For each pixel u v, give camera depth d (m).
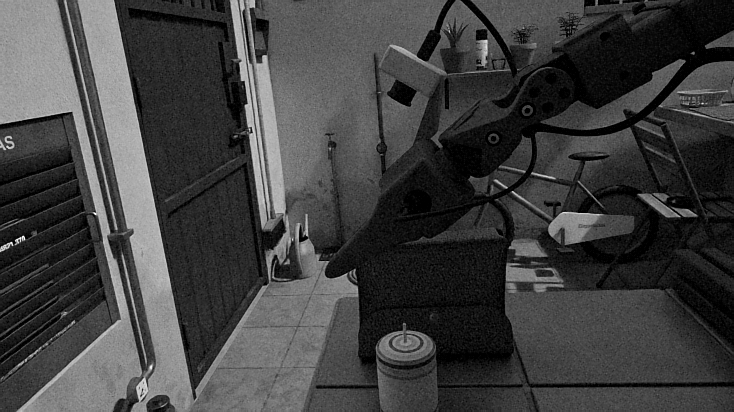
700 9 0.229
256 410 1.684
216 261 2.034
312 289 2.537
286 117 2.895
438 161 0.287
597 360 0.398
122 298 1.356
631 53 0.238
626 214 2.883
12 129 1.025
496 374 0.390
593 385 0.372
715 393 0.352
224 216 2.145
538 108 0.251
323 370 0.412
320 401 0.374
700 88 2.657
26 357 1.049
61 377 1.118
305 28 2.745
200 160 1.920
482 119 0.263
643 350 0.406
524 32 2.495
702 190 2.807
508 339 0.404
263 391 1.779
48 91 1.117
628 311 0.465
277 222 2.654
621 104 2.714
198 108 1.936
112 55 1.359
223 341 2.026
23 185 1.047
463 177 0.288
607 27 0.238
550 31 2.641
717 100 2.470
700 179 2.791
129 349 1.378
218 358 2.000
